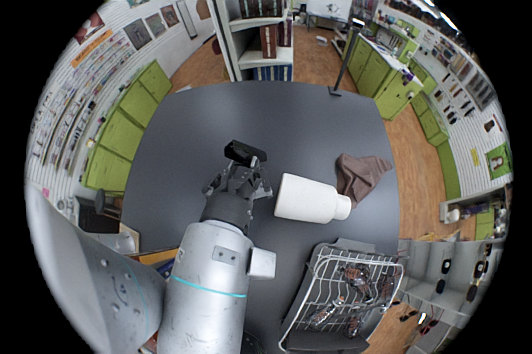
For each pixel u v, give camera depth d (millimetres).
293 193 311
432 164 1315
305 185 323
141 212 436
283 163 456
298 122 497
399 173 1326
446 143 1074
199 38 2395
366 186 409
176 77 2163
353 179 426
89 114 652
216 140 495
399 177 1313
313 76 1826
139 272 70
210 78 1961
